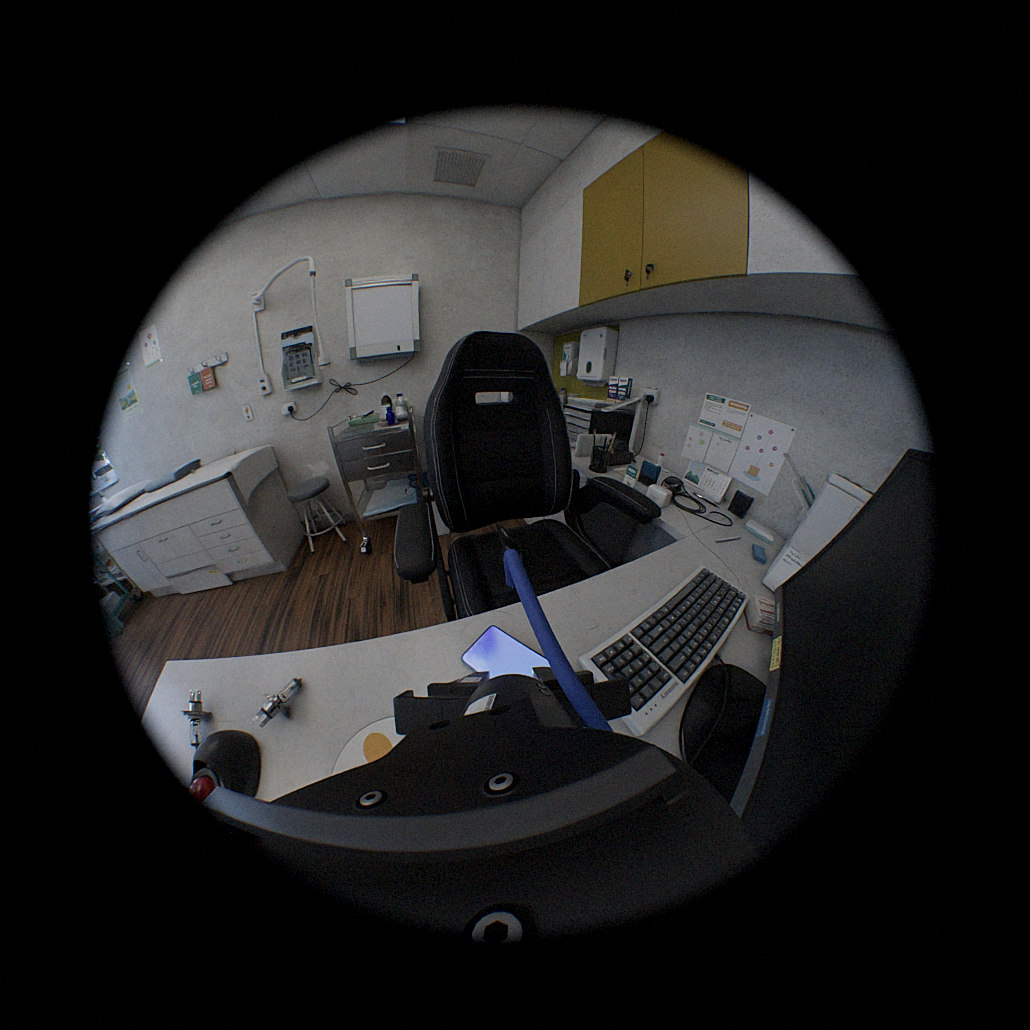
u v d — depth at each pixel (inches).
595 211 18.72
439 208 27.74
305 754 5.57
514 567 3.57
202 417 30.16
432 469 25.04
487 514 30.87
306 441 51.52
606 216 17.97
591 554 28.64
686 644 11.12
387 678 10.05
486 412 27.14
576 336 53.38
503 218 34.01
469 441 27.38
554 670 2.52
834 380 10.63
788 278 7.00
